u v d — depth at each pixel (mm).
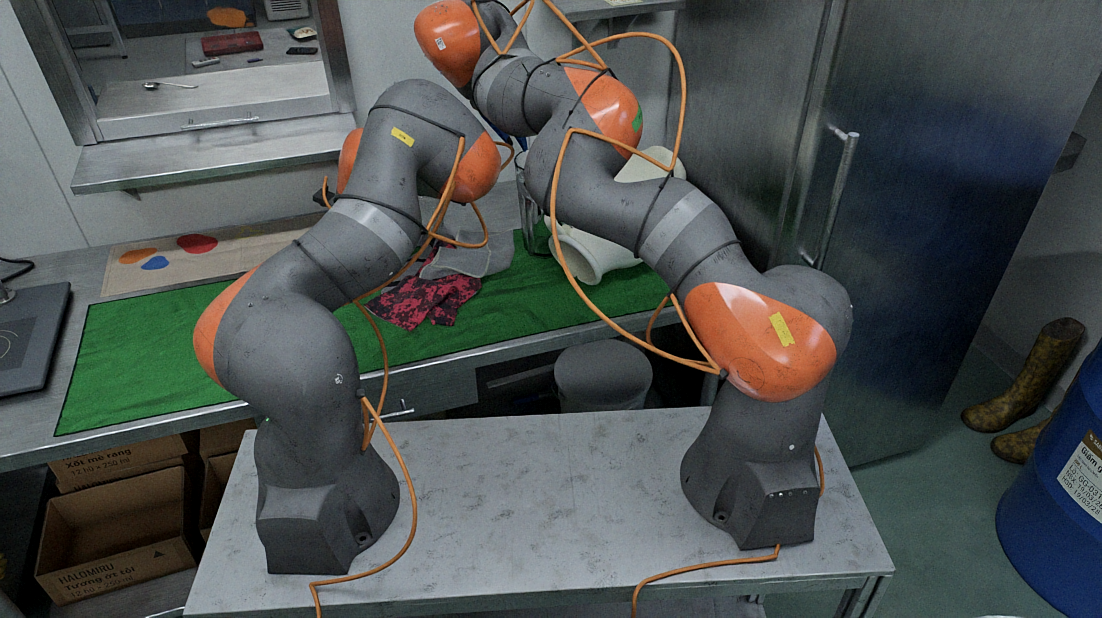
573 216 1154
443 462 1384
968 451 2484
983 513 2296
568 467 1375
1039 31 1530
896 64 1466
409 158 1137
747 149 1772
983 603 2071
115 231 1893
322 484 1155
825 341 1030
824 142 1529
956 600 2077
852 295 1857
